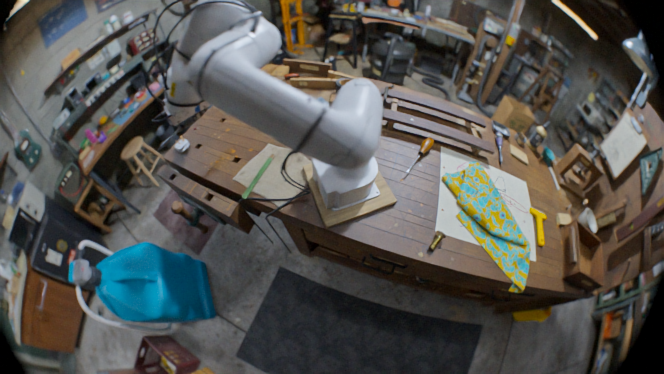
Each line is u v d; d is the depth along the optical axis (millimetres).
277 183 536
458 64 2224
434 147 599
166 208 1471
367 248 463
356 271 1193
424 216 466
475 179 517
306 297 1107
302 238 891
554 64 1813
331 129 210
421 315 988
